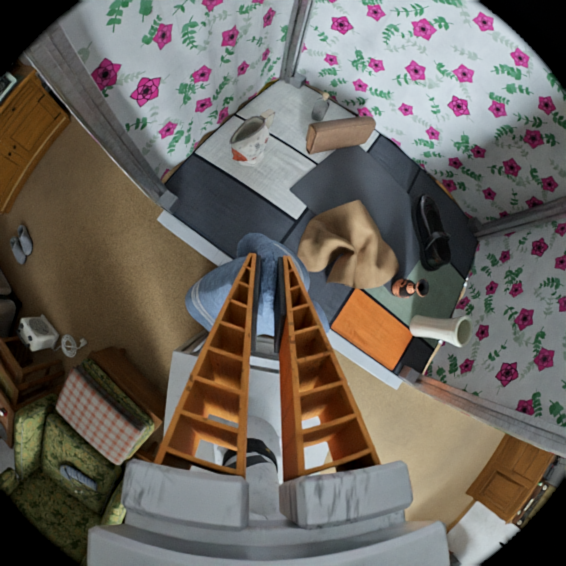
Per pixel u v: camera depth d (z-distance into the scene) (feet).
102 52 0.503
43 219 3.577
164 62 0.831
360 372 4.228
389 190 1.992
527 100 0.672
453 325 1.394
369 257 1.785
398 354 1.912
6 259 3.338
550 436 0.476
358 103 1.884
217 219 1.795
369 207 1.950
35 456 1.925
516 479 3.102
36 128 2.820
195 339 2.343
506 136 1.072
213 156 1.821
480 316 1.643
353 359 1.868
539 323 1.000
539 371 0.841
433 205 1.861
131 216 3.884
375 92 1.646
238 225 1.812
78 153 3.758
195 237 1.776
